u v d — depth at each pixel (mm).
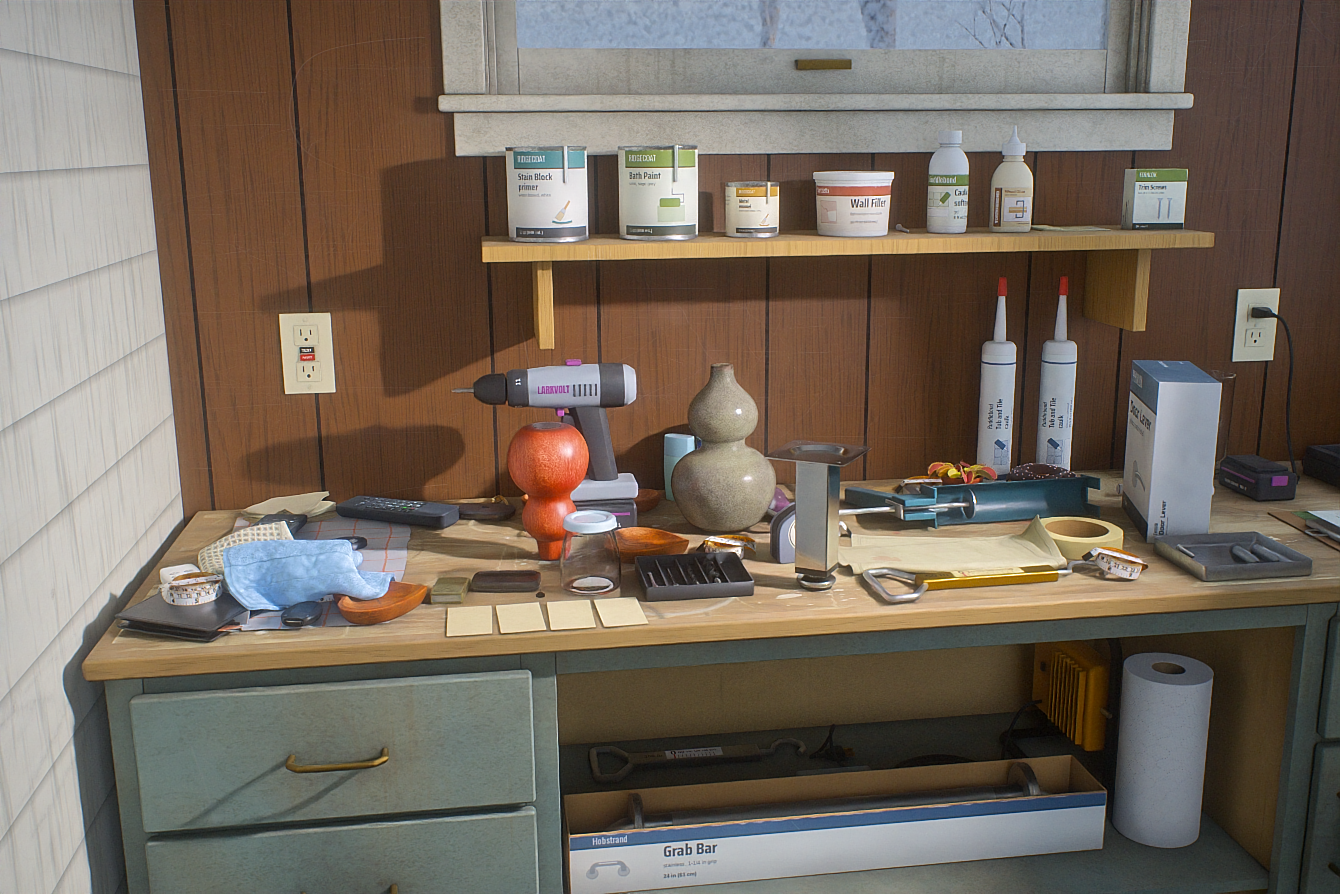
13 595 1192
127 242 1625
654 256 1675
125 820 1374
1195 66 1931
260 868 1387
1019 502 1782
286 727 1356
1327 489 1914
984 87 1924
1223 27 1924
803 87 1884
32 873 1210
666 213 1712
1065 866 1662
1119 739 1736
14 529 1201
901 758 1956
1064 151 1931
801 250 1702
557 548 1607
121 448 1561
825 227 1770
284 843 1385
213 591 1428
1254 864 1664
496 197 1824
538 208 1687
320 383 1841
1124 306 1860
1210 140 1961
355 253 1812
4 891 1141
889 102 1846
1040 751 1975
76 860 1336
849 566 1583
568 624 1394
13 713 1180
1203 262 2004
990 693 2100
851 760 1951
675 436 1857
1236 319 2029
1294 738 1570
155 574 1573
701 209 1870
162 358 1777
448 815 1415
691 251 1681
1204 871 1649
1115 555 1533
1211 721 1770
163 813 1357
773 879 1638
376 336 1842
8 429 1196
